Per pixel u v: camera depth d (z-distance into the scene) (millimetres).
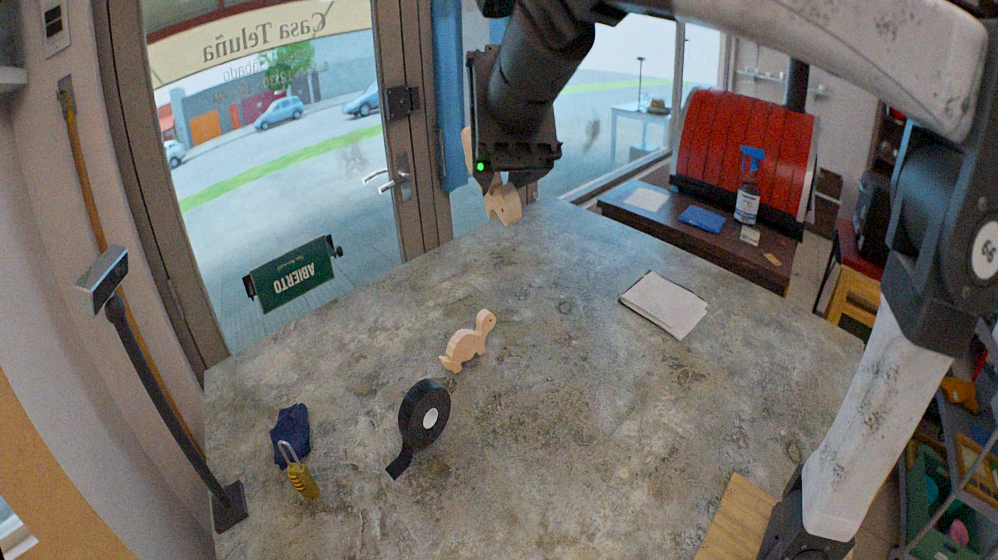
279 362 633
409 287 835
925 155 114
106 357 504
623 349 641
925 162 112
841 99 2680
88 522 296
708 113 1352
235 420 509
